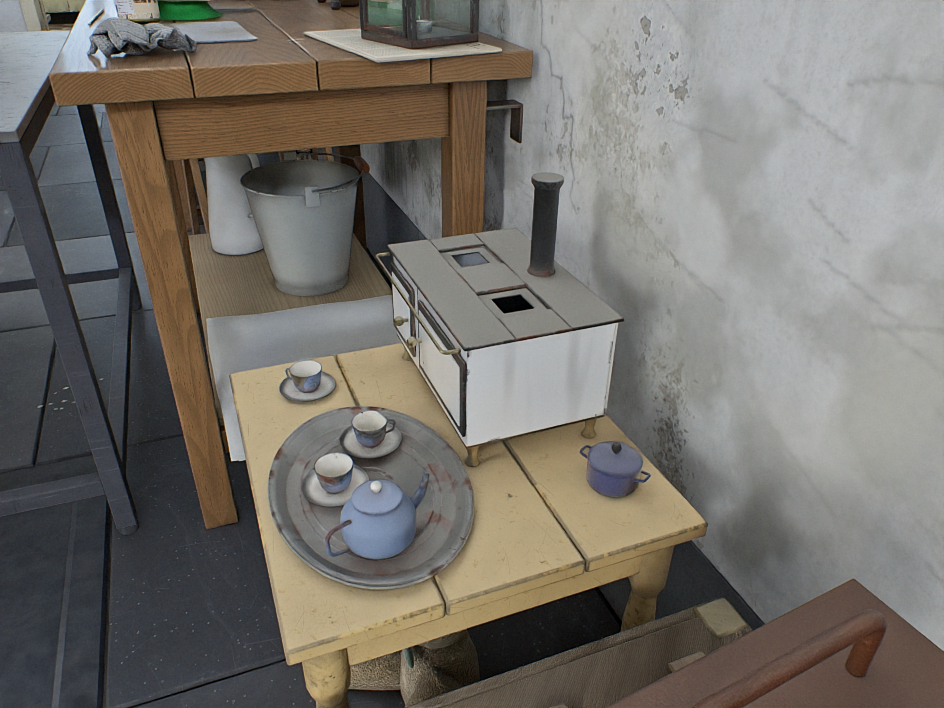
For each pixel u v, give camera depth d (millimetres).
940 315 587
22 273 2345
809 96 669
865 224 638
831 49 638
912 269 603
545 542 703
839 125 644
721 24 757
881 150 610
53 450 1589
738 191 778
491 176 1400
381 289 1772
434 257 884
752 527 855
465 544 698
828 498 737
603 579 755
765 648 461
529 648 1182
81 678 1122
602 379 799
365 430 826
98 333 2026
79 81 908
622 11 913
